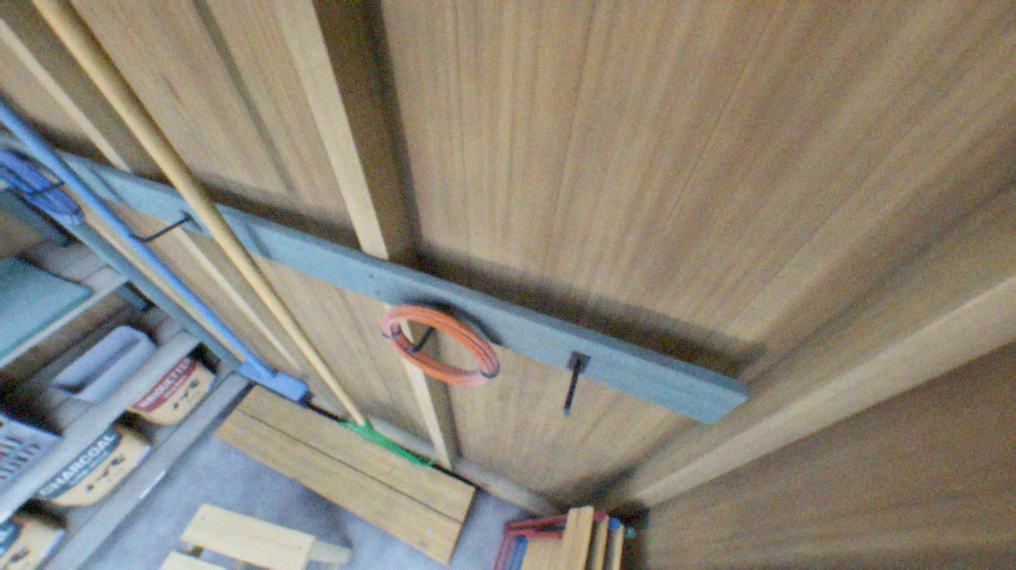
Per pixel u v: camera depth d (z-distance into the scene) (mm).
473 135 393
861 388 340
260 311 1012
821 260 339
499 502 1484
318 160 527
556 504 1424
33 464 1100
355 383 1370
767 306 399
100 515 1335
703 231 366
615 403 687
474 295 471
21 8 487
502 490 1454
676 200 354
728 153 306
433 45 341
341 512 1453
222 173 662
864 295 343
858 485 338
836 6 224
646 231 392
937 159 256
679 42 267
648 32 270
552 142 363
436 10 318
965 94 229
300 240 538
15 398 1242
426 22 329
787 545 399
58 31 335
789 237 336
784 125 277
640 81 295
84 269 1139
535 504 1423
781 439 445
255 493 1494
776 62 253
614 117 322
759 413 449
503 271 539
